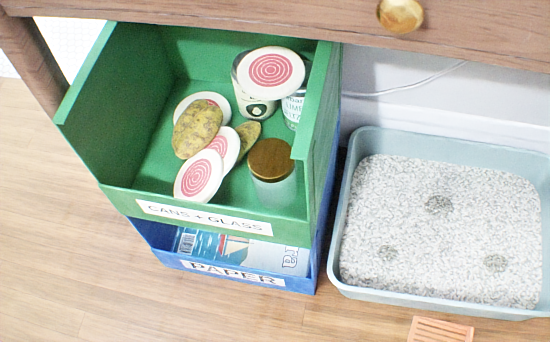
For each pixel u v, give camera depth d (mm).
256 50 749
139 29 722
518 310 804
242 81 718
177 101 869
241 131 790
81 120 607
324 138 671
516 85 866
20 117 1188
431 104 963
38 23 1371
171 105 865
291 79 718
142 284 964
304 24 399
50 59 540
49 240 1013
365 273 920
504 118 953
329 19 390
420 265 927
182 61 853
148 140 821
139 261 989
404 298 823
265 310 936
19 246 1005
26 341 898
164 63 835
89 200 1062
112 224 1032
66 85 584
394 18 334
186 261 913
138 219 823
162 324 922
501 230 959
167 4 404
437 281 911
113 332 912
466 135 996
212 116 772
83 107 607
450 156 1020
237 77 725
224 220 692
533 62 386
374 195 1004
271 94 705
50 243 1009
